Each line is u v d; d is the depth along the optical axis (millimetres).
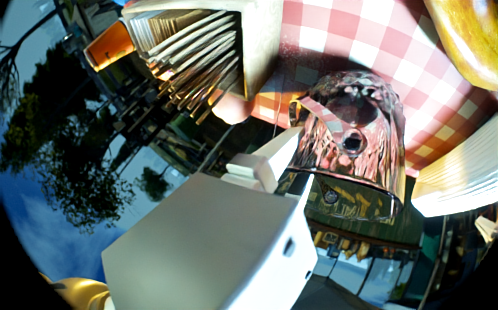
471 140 75
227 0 105
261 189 63
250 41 123
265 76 191
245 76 153
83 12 722
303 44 174
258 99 292
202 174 78
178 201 61
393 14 95
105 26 979
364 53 141
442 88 100
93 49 191
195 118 2488
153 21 165
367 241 963
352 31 132
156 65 125
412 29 91
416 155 178
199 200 59
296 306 1324
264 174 67
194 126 2469
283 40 183
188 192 66
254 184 61
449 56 63
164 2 130
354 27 128
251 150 1786
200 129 3676
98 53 201
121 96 2826
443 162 120
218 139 3500
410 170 205
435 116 123
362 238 983
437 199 105
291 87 233
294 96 243
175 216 52
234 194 57
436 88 106
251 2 100
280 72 223
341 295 1296
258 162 67
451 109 101
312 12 140
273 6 130
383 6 96
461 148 91
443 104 107
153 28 176
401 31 100
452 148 121
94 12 529
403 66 121
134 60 2939
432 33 78
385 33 112
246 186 61
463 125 94
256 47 137
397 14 92
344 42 146
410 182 1261
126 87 3149
